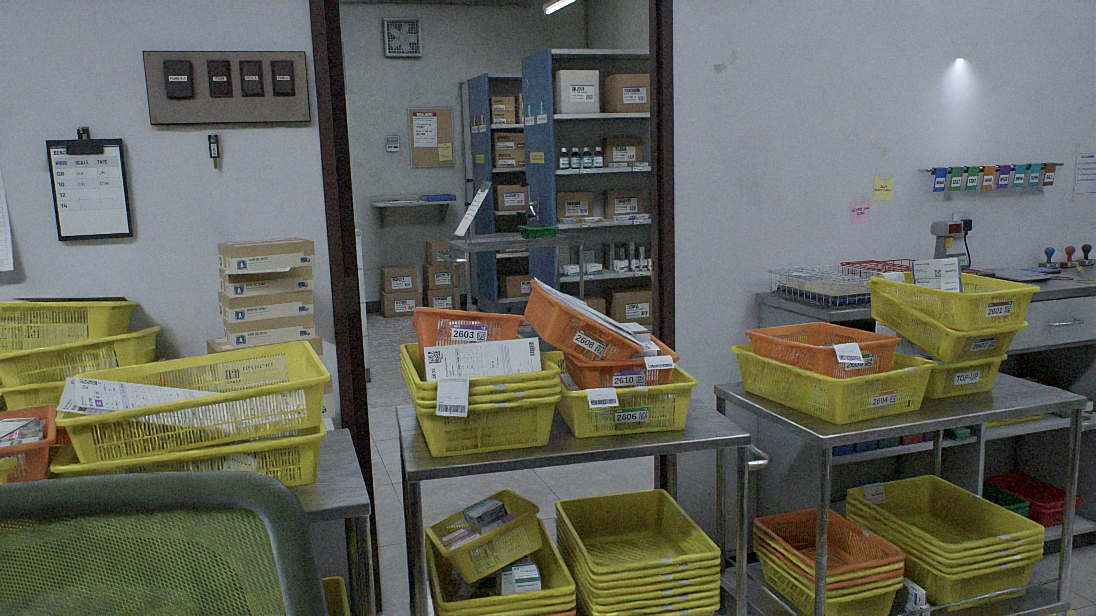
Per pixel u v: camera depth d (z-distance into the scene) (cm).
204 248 224.1
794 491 267.1
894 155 285.5
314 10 222.8
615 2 743.7
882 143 283.3
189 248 223.0
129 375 178.8
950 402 201.9
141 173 216.8
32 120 207.7
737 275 274.2
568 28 804.0
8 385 181.2
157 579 72.6
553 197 564.4
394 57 759.8
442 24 768.1
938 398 205.3
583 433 184.8
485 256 745.0
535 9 791.7
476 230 767.9
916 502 244.5
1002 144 298.5
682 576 190.3
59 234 211.5
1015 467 320.8
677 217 264.6
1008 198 303.0
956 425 191.6
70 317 182.9
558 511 217.6
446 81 777.0
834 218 282.1
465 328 180.8
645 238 619.5
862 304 250.9
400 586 281.9
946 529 235.5
